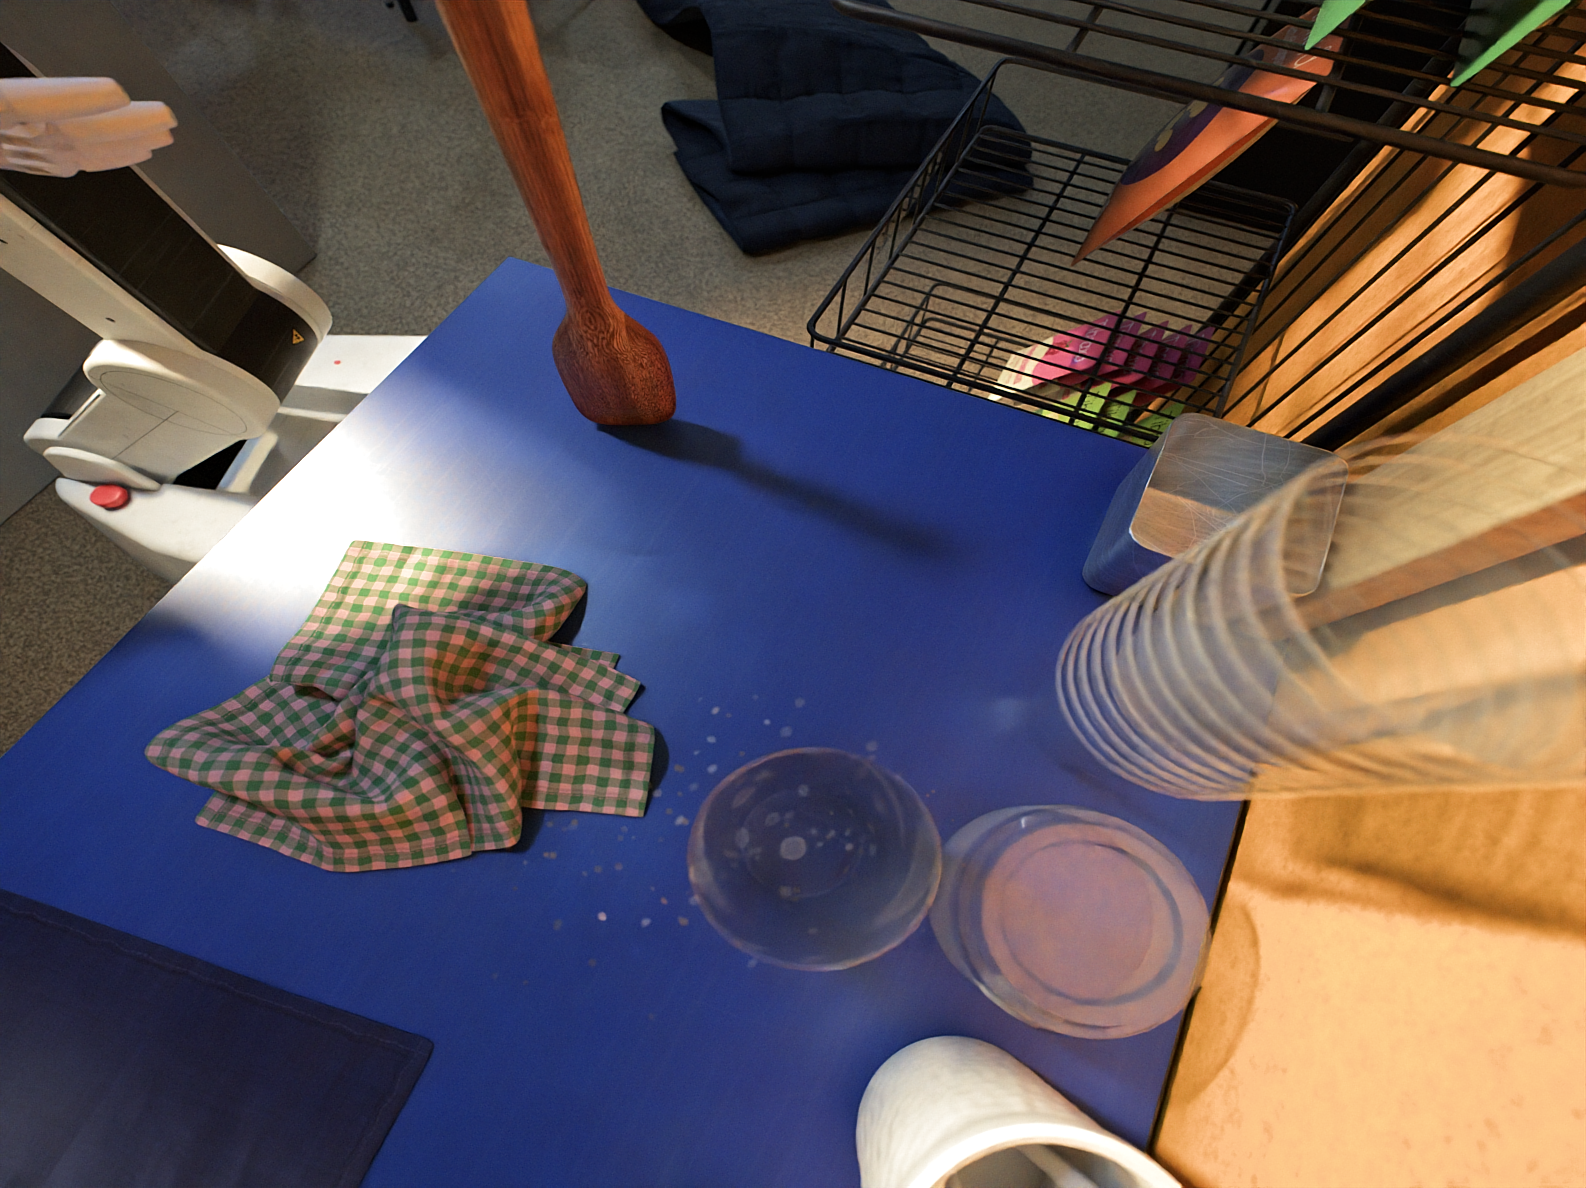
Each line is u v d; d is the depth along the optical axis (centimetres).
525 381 45.8
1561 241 35.8
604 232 174.5
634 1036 31.3
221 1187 28.7
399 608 35.6
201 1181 28.8
